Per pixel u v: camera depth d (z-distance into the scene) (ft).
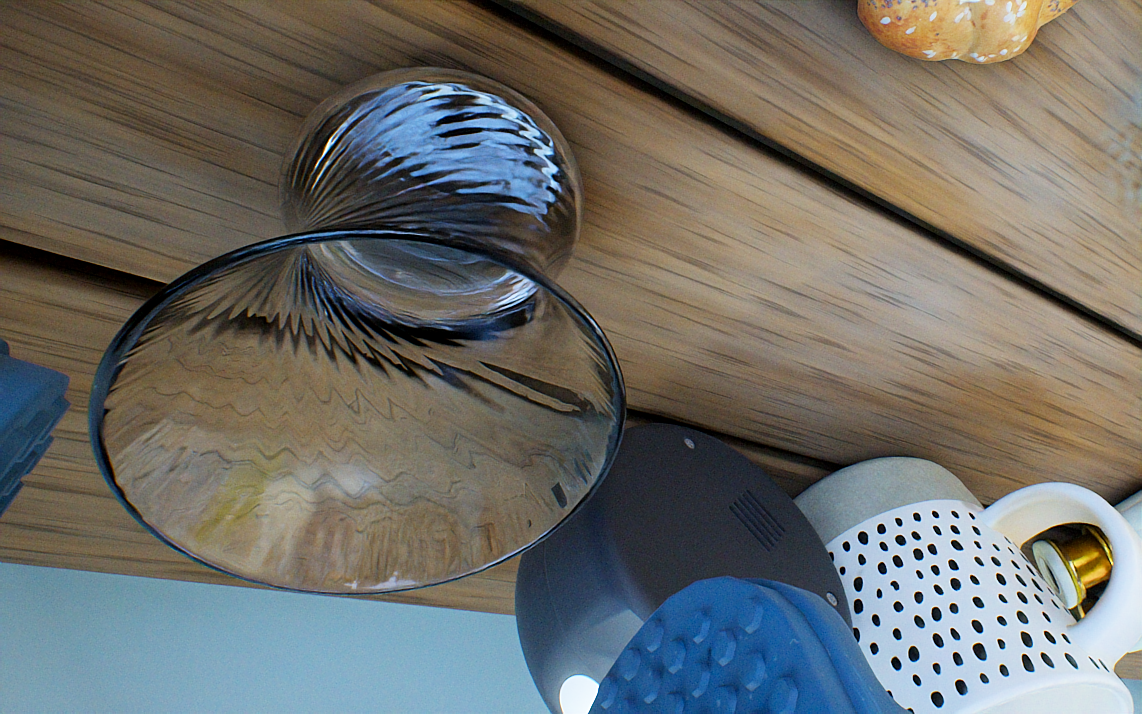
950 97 0.621
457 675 0.810
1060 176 0.701
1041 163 0.686
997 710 0.784
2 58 0.415
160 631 0.693
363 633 0.794
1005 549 0.707
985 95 0.631
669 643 0.237
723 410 0.712
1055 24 0.618
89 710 0.616
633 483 0.563
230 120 0.464
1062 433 0.904
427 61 0.483
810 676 0.194
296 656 0.738
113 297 0.494
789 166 0.616
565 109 0.526
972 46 0.530
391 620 0.823
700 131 0.567
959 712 0.550
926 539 0.687
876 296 0.702
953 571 0.653
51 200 0.455
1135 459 0.984
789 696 0.193
